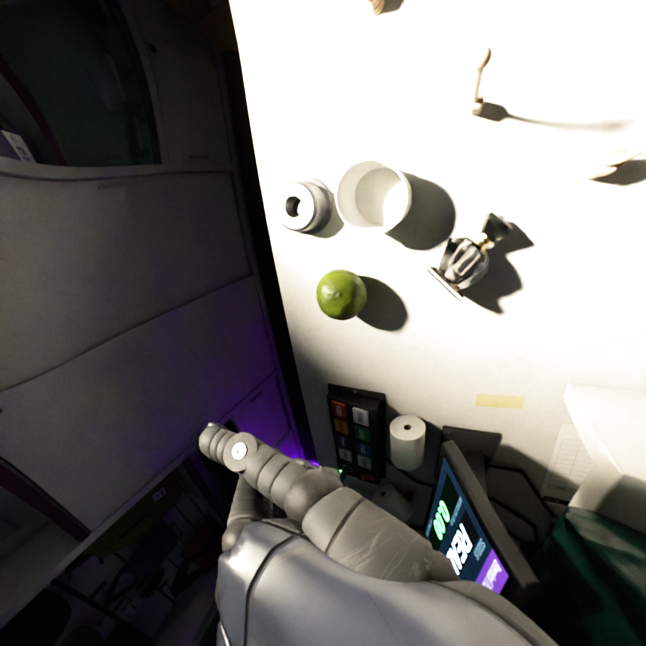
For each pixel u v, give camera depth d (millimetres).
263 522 73
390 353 414
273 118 346
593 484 205
